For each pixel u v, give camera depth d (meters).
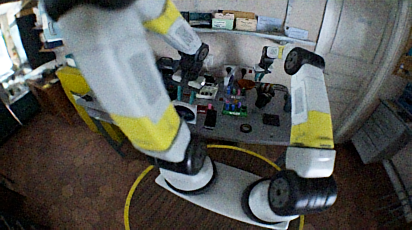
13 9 0.882
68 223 0.388
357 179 0.898
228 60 1.053
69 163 0.939
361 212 0.540
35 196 0.416
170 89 0.927
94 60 0.117
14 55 1.473
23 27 0.723
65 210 0.484
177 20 0.257
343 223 0.519
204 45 0.408
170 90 0.916
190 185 0.300
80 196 0.679
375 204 0.540
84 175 0.889
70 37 0.103
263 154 0.977
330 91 1.158
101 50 0.110
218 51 1.025
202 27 0.745
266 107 0.825
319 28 0.797
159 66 0.846
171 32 0.263
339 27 0.837
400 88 0.841
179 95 0.580
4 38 1.067
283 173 0.242
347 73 1.023
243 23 0.722
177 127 0.236
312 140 0.235
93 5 0.089
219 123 0.696
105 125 1.160
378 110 0.955
